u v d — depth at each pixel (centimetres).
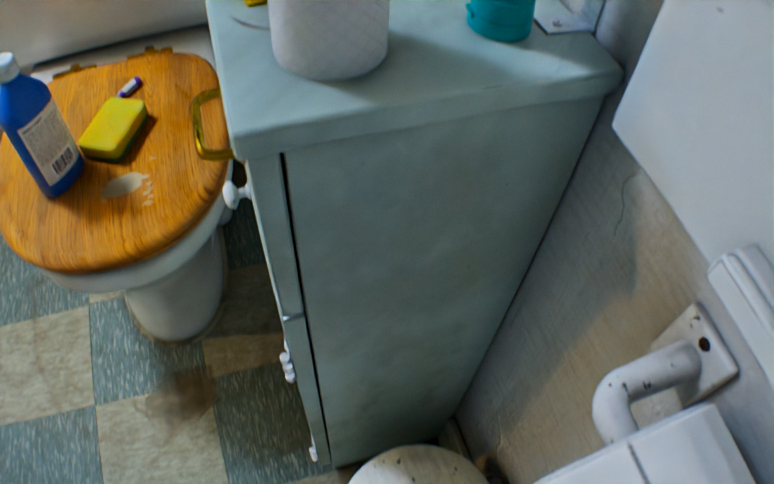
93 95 80.2
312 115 26.2
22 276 109.8
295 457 92.8
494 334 60.5
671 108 25.5
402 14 31.7
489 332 59.5
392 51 29.5
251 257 116.0
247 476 90.3
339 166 30.5
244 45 29.3
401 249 39.7
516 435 61.7
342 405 64.1
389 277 42.5
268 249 34.7
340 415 67.2
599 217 37.1
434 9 32.3
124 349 102.2
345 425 71.5
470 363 66.3
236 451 92.7
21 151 60.2
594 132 35.3
